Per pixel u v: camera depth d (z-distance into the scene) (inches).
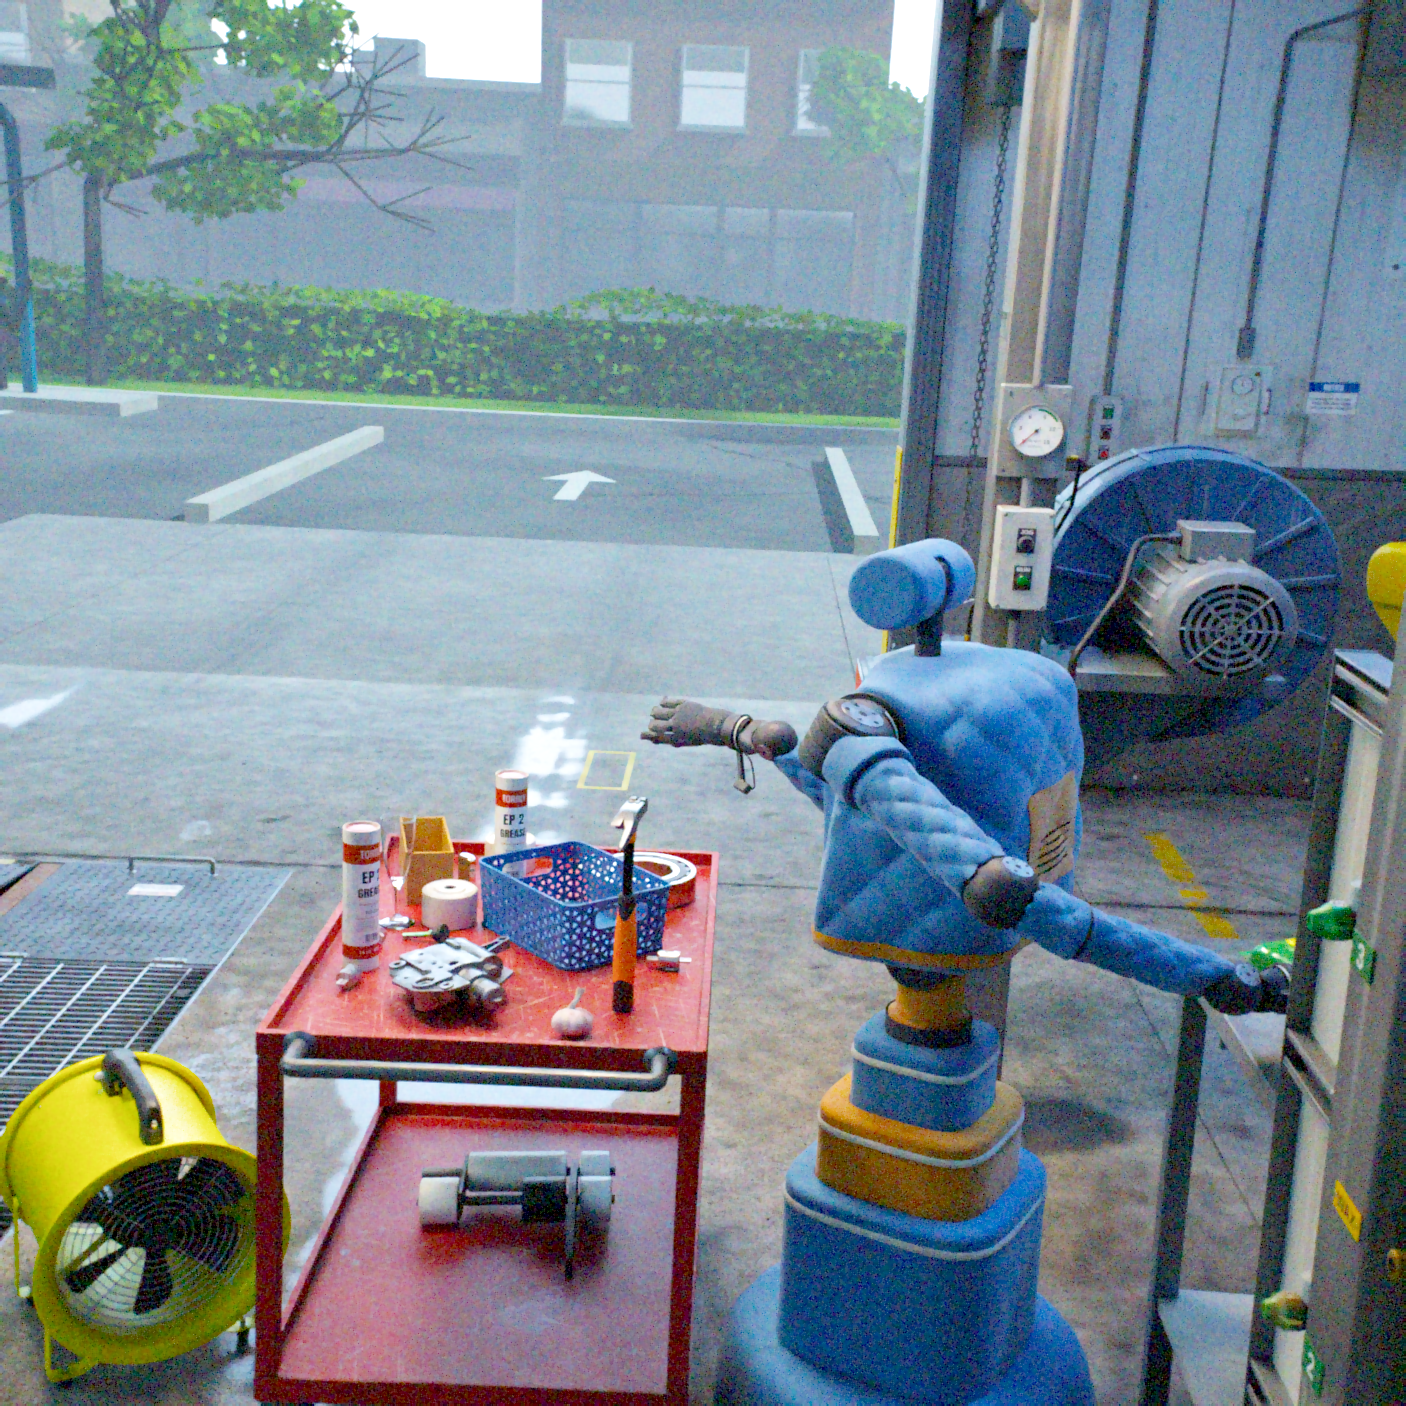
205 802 234.29
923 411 241.39
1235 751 256.21
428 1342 109.09
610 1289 115.03
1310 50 233.28
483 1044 98.37
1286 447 245.49
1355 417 244.30
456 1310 112.30
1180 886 218.03
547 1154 124.52
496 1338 109.66
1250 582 132.90
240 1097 155.08
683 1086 98.75
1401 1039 53.31
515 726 277.57
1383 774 54.67
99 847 215.91
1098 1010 180.45
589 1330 110.75
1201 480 145.70
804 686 311.88
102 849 215.25
